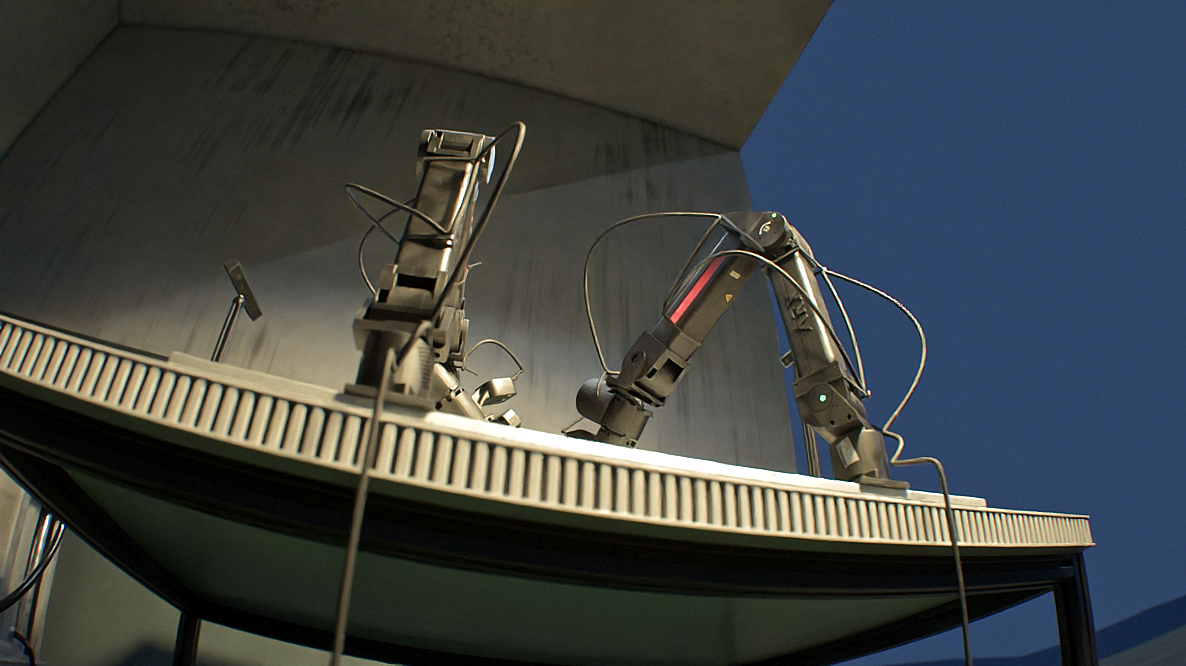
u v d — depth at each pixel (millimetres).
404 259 579
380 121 2406
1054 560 612
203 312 1726
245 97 2266
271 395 391
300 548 607
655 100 2867
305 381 1731
